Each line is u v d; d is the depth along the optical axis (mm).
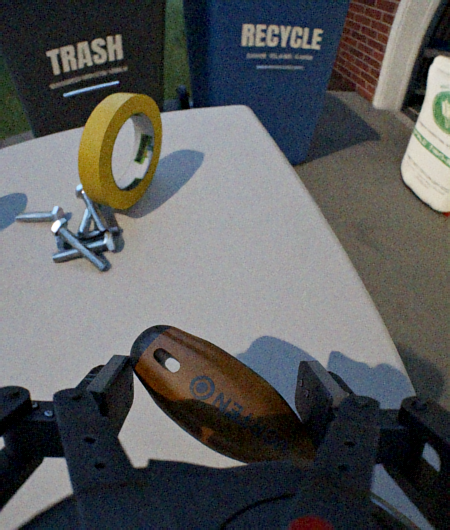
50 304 264
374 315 262
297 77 1197
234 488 52
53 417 76
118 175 374
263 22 972
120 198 309
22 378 219
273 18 962
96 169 261
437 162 1290
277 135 1432
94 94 1034
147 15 858
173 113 472
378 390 219
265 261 297
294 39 1047
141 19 864
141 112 292
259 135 433
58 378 222
